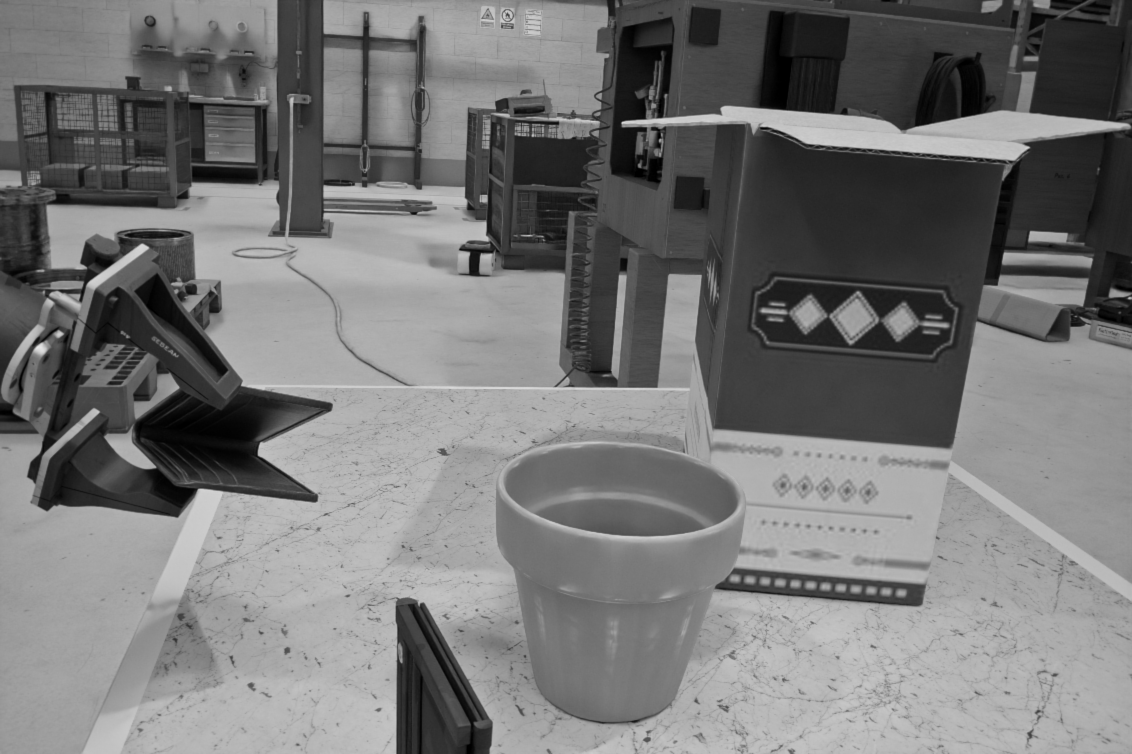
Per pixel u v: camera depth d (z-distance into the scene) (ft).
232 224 24.626
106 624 6.626
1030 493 10.157
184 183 29.072
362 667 1.895
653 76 10.807
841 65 8.607
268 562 2.279
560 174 23.115
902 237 2.032
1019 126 2.226
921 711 1.868
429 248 22.901
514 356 14.094
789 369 2.131
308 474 2.802
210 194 30.406
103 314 1.450
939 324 2.078
